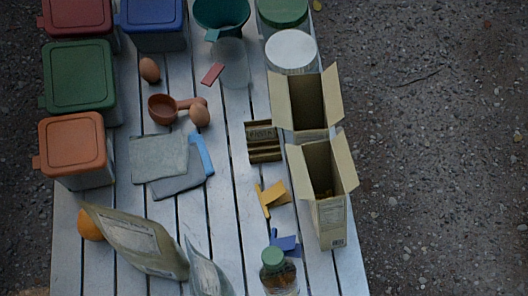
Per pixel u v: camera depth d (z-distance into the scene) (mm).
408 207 1871
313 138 873
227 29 1104
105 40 1073
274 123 839
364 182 1904
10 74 2051
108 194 1014
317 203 818
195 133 1069
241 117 1099
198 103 1041
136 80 1129
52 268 948
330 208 842
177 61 1154
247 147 1069
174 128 1082
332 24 2220
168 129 1081
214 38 1093
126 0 1115
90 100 1011
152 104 1076
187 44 1175
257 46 1180
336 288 949
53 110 998
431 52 2170
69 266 951
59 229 980
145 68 1083
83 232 923
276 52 951
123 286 938
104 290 934
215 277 824
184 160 1030
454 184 1916
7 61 2072
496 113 2048
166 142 1055
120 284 940
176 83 1130
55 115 1000
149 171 1024
